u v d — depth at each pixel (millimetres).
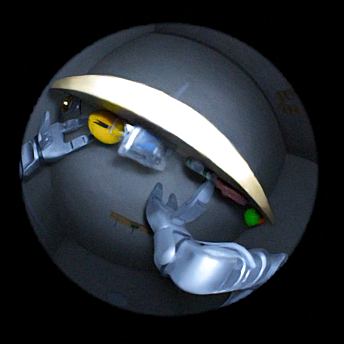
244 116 311
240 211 479
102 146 294
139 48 144
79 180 315
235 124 320
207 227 469
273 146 380
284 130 322
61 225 385
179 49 172
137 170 335
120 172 330
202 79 252
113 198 356
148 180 349
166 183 360
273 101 231
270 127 337
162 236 98
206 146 53
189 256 54
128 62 185
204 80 254
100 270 385
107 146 297
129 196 360
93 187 333
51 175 269
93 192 339
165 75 239
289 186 323
